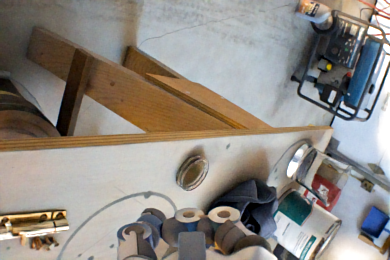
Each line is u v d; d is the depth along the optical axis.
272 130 0.483
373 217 2.659
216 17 1.338
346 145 2.861
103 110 1.167
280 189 0.602
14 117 0.559
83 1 0.918
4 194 0.217
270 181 0.548
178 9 1.185
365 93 1.703
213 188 0.423
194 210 0.240
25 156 0.219
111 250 0.337
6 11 0.764
